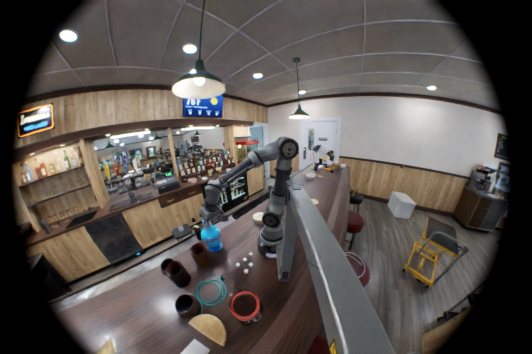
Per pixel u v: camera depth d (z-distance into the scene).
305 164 3.778
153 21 0.410
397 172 2.039
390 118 1.875
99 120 0.925
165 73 1.269
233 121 2.753
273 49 1.153
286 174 0.422
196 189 2.034
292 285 0.371
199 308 0.273
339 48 0.953
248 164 0.393
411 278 0.642
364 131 2.396
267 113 4.154
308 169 2.119
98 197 0.956
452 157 0.961
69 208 0.625
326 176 1.619
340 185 1.245
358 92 2.158
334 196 1.049
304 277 0.392
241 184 3.192
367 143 2.422
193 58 1.135
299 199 0.178
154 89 1.492
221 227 0.776
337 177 1.552
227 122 2.649
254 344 0.178
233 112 3.030
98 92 0.784
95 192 0.919
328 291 0.054
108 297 0.169
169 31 0.590
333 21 0.584
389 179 2.212
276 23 0.721
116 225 0.999
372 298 0.684
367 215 2.067
